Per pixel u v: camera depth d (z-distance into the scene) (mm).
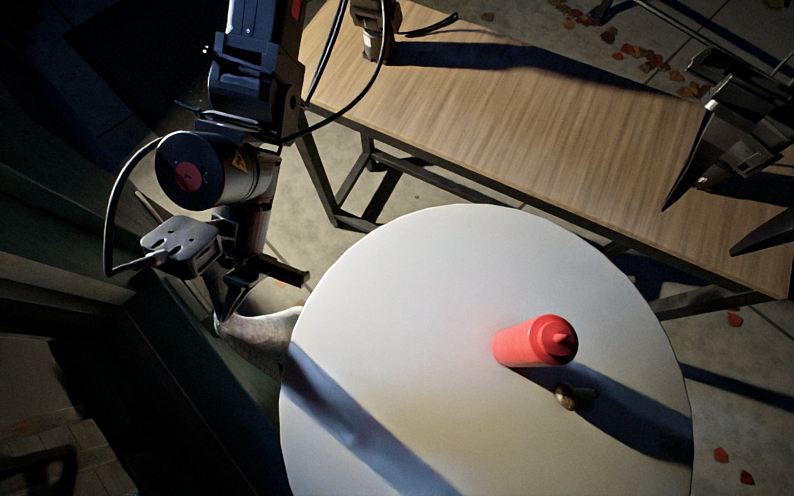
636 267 1329
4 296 485
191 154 271
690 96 1592
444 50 708
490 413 499
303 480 472
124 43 1680
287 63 317
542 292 556
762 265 560
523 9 1770
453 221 596
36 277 548
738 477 1104
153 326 714
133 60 1645
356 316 544
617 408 501
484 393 508
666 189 605
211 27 1714
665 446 485
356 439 488
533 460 480
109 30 1707
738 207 594
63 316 582
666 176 613
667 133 643
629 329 537
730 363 1216
